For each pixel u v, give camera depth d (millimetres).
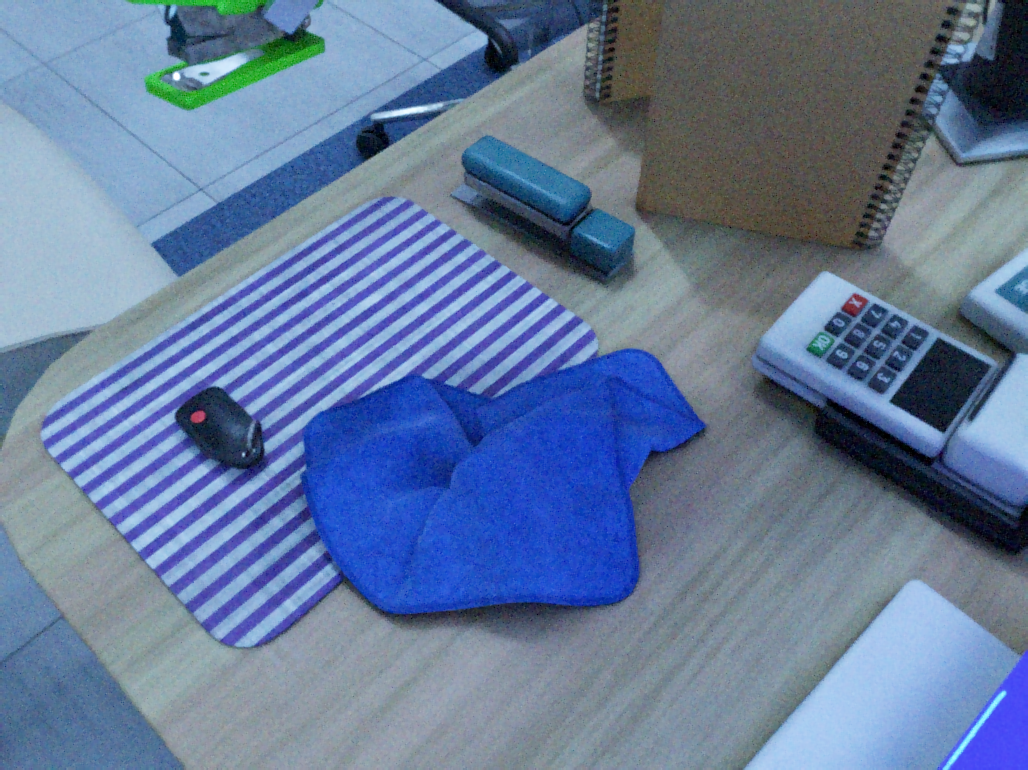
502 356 602
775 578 511
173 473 549
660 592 506
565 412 549
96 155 1859
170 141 1886
